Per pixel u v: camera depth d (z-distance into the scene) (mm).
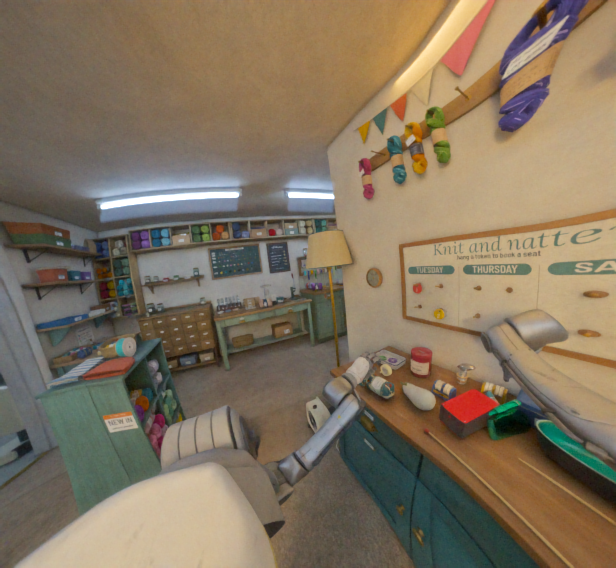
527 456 334
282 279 3279
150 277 2496
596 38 343
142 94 621
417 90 616
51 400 545
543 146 377
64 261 1503
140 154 1015
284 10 454
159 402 961
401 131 768
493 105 436
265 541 69
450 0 493
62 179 976
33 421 1104
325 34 519
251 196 2165
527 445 352
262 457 1138
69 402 567
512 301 487
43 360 1150
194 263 2725
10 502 931
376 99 833
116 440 639
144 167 1168
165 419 974
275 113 943
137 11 436
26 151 774
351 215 1260
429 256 775
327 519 698
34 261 1204
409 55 598
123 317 2191
